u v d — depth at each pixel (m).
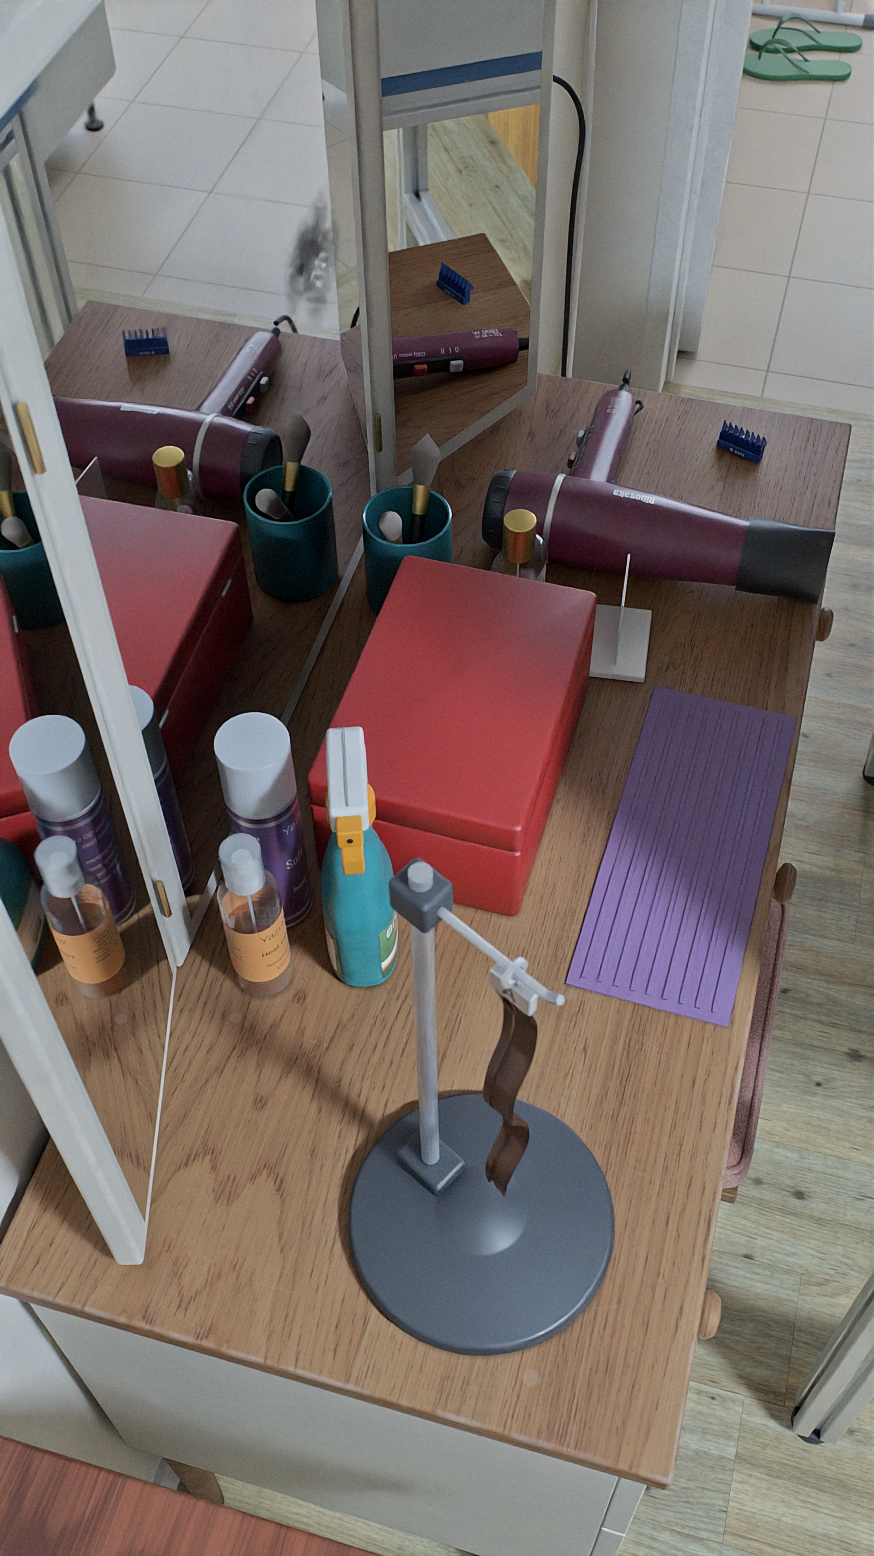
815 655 2.295
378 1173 0.990
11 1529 0.885
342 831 0.905
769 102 3.286
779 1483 1.583
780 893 1.224
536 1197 0.973
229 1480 1.594
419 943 0.754
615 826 1.173
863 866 2.058
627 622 1.297
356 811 0.912
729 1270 1.722
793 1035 1.903
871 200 3.047
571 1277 0.946
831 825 2.101
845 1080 1.864
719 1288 1.709
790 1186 1.782
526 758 1.072
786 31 3.450
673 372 2.708
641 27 2.153
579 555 1.306
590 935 1.113
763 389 2.686
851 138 3.191
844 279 2.884
